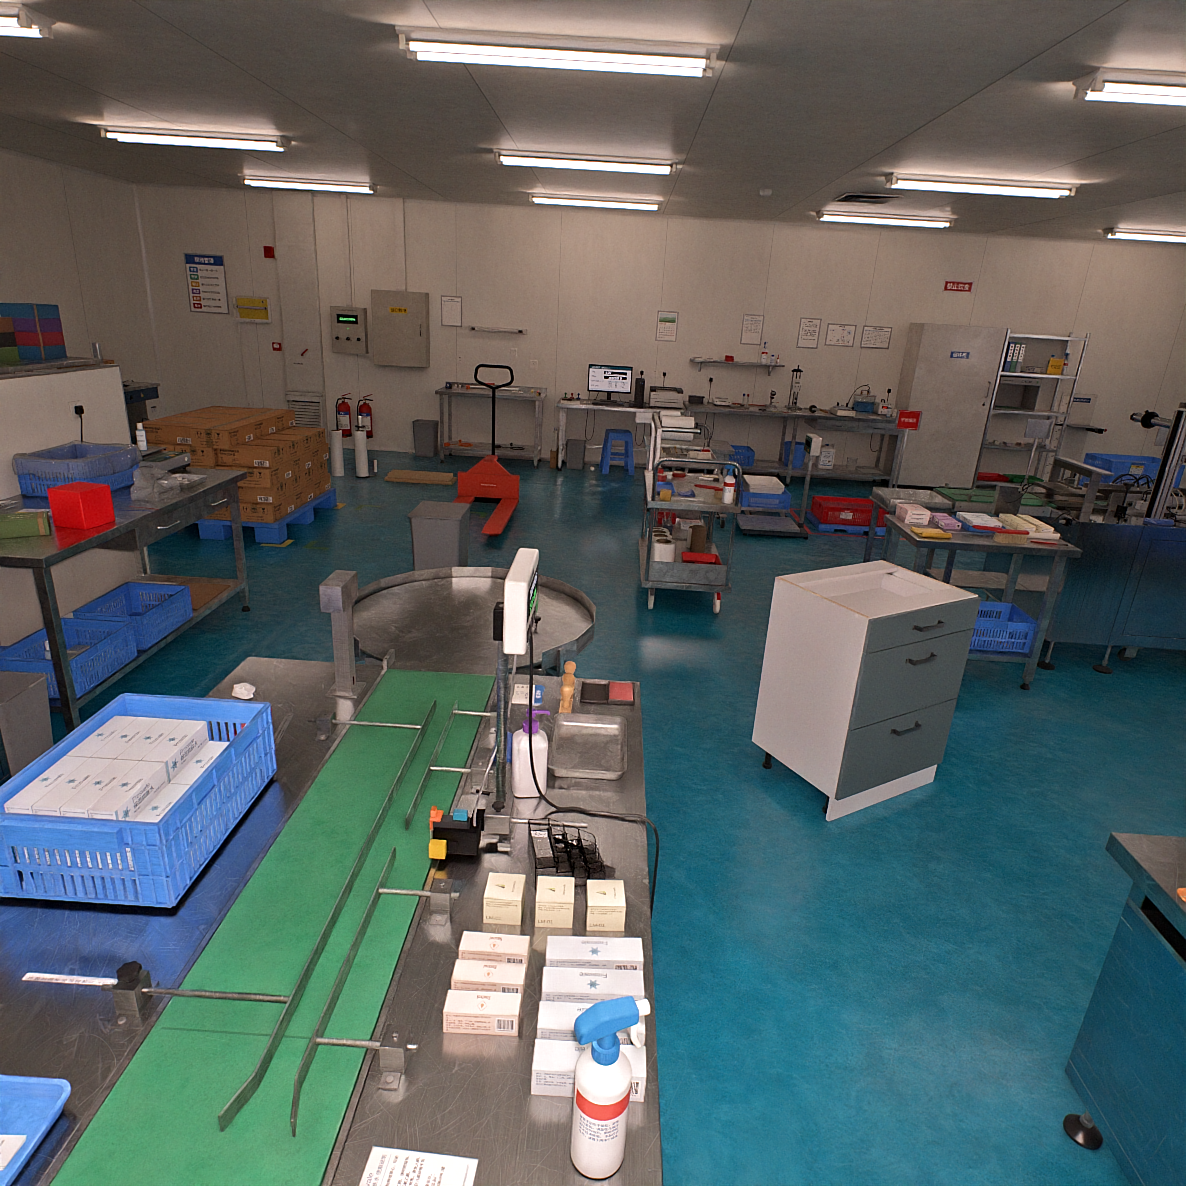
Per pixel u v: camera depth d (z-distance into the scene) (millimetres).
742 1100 1832
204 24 3168
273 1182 893
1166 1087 1494
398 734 1822
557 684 2114
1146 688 4147
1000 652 4033
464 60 3206
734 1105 1819
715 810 2901
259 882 1342
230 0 2884
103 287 8009
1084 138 4114
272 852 1415
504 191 7378
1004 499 4238
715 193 6718
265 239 8536
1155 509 4092
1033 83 3268
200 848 1349
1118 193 5589
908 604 2748
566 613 2629
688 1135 1747
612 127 4521
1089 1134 1778
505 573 2919
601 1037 862
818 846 2737
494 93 3943
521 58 3197
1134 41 2744
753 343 8761
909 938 2349
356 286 8676
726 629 4587
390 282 8652
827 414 8475
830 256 8437
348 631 1940
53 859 1243
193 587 4218
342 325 8718
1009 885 2601
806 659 2868
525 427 9160
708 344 8784
